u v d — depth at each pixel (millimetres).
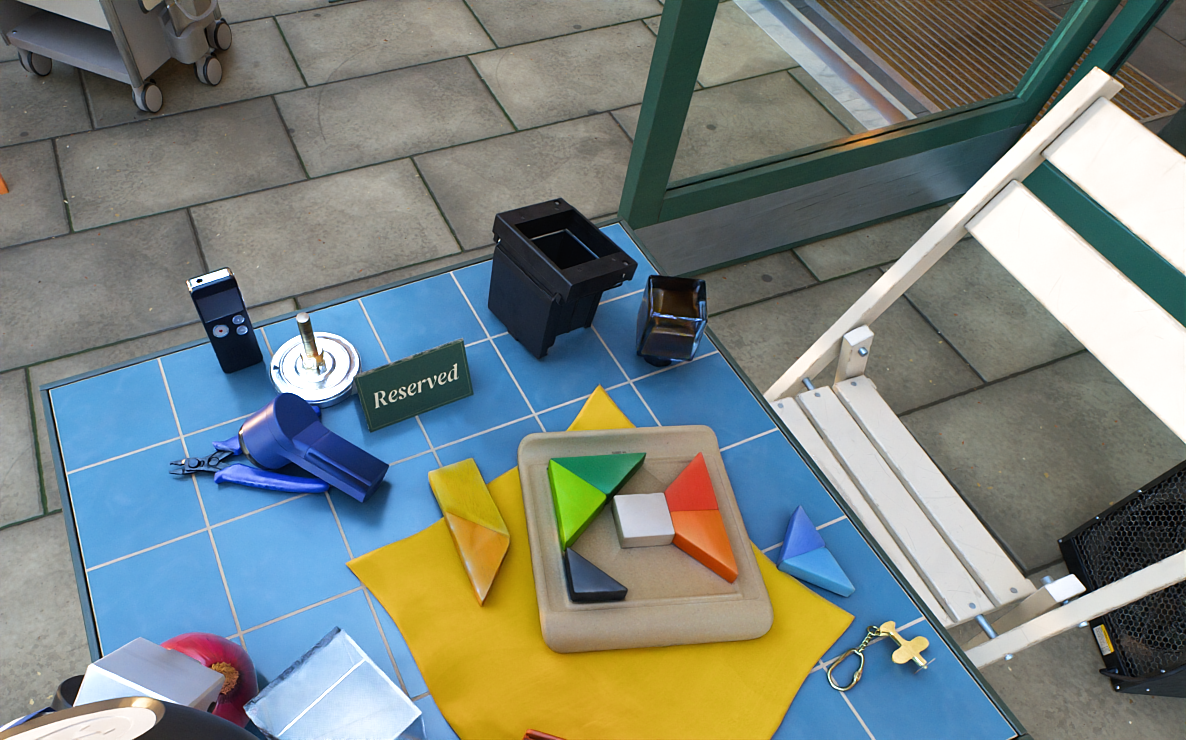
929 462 933
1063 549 1393
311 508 591
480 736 502
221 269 580
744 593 539
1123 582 725
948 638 547
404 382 616
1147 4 1468
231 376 655
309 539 577
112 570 561
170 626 540
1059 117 747
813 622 550
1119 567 1323
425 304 702
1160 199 695
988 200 811
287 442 558
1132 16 1495
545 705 516
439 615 548
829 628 547
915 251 869
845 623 549
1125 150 714
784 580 565
